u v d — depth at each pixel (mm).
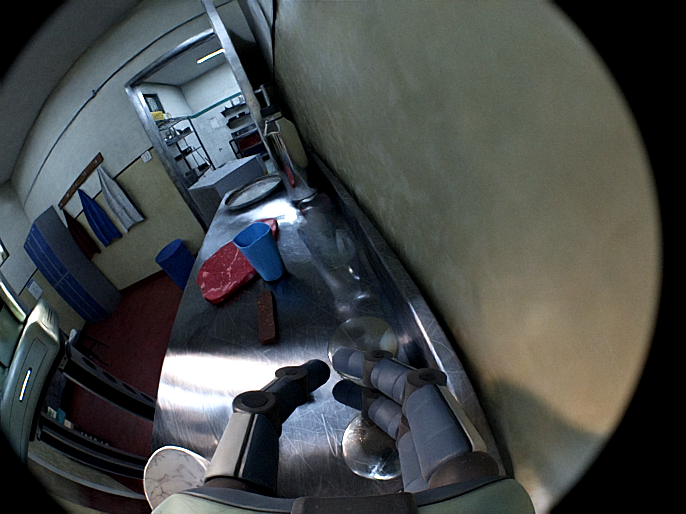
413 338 211
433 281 188
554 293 50
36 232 1243
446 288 164
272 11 252
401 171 174
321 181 687
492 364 105
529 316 68
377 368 94
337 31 132
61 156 1227
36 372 131
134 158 1585
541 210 51
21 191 1107
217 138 5198
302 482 150
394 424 76
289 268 430
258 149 5467
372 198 302
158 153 1614
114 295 2406
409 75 93
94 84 950
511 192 65
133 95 1203
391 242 290
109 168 1554
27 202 1257
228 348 328
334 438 186
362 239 341
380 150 199
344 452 124
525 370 69
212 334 361
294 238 503
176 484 135
